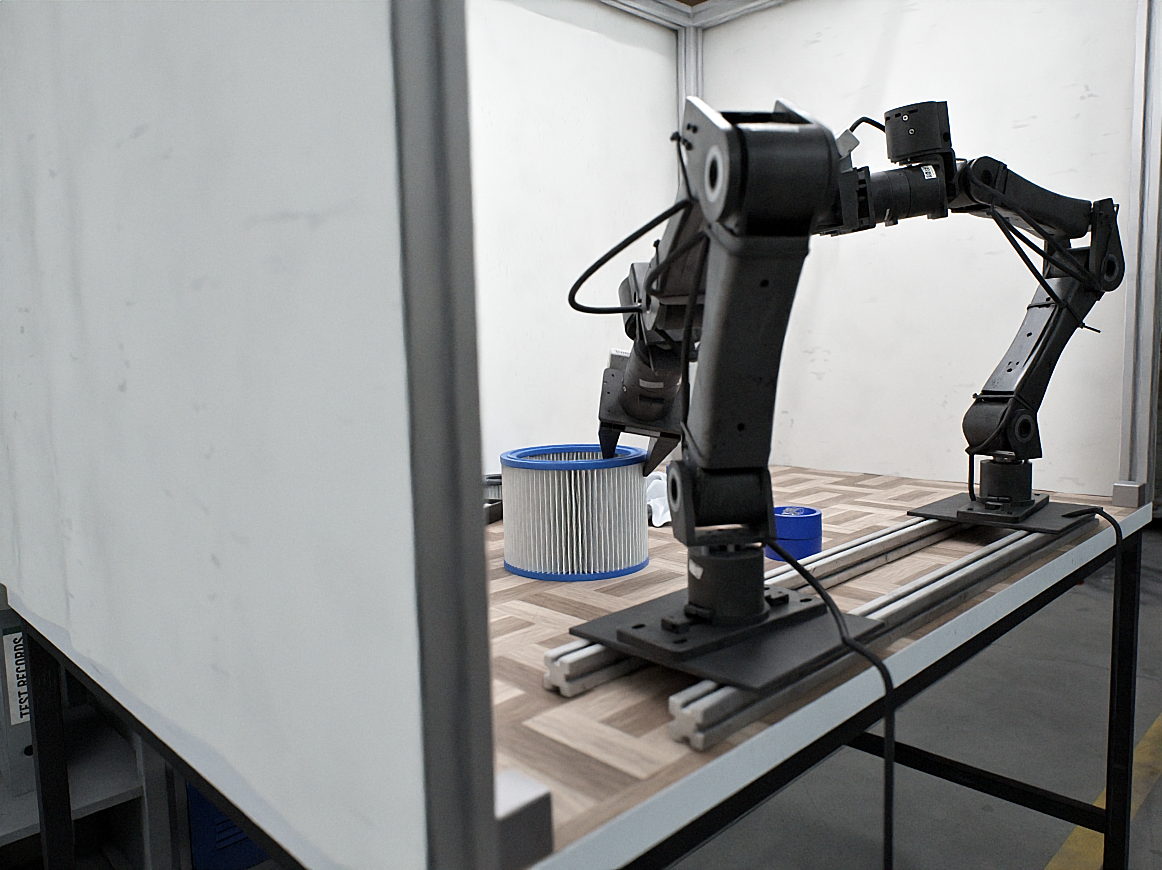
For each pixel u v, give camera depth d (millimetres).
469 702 419
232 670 555
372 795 430
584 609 894
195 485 580
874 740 1728
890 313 1669
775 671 620
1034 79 1453
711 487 695
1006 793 1547
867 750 1738
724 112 629
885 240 1663
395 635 404
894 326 1665
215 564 562
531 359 1674
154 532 640
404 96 374
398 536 396
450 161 393
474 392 410
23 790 1399
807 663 637
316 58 409
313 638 458
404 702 404
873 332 1700
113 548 702
